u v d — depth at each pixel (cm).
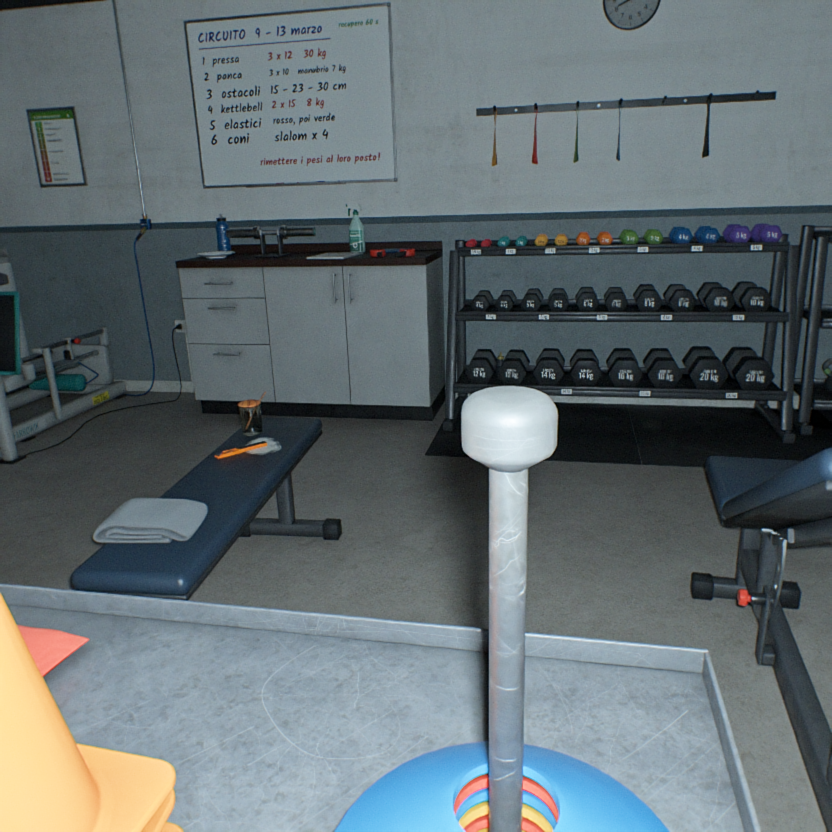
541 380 365.2
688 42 353.2
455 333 379.0
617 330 402.6
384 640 62.2
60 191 446.1
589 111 371.6
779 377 392.5
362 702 55.1
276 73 396.7
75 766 34.9
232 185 421.0
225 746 51.1
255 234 394.0
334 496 300.2
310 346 389.8
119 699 56.3
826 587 221.3
